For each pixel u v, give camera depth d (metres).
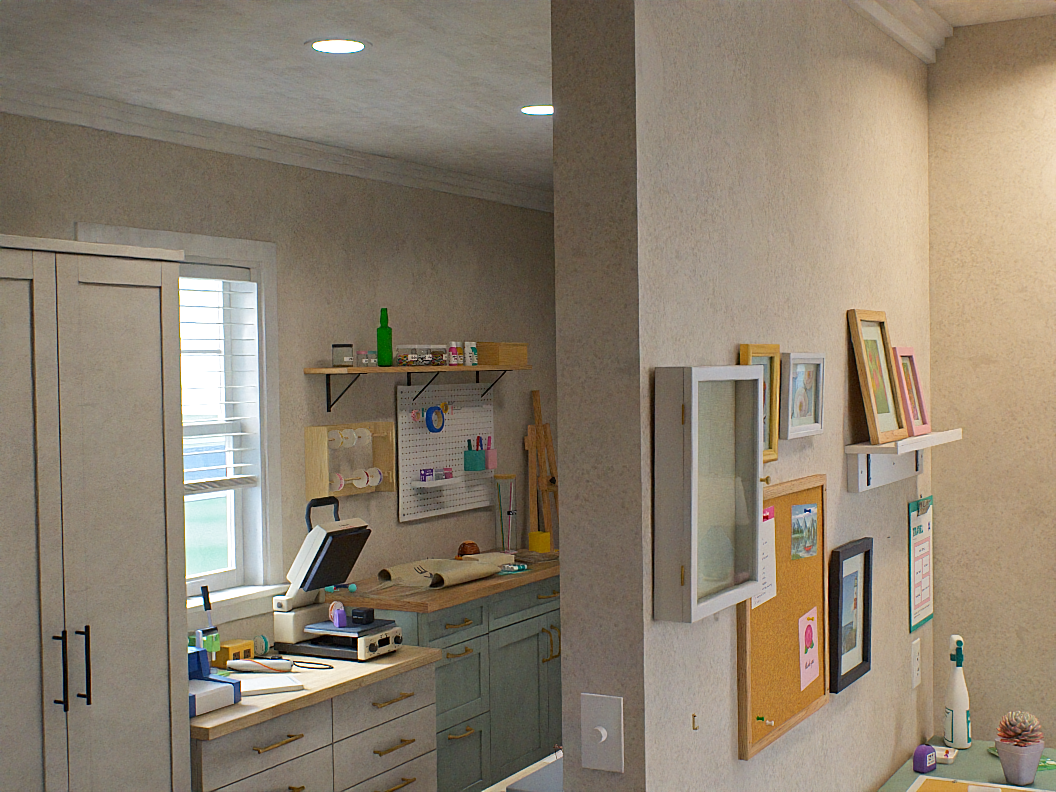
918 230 3.527
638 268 2.073
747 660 2.414
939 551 3.631
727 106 2.388
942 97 3.593
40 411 3.455
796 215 2.702
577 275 2.123
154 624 3.803
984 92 3.542
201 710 4.061
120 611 3.695
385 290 5.739
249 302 5.060
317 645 4.856
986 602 3.577
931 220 3.616
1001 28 3.517
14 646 3.395
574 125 2.118
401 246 5.839
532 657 5.763
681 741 2.210
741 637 2.416
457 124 4.891
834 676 2.861
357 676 4.540
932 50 3.568
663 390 2.095
